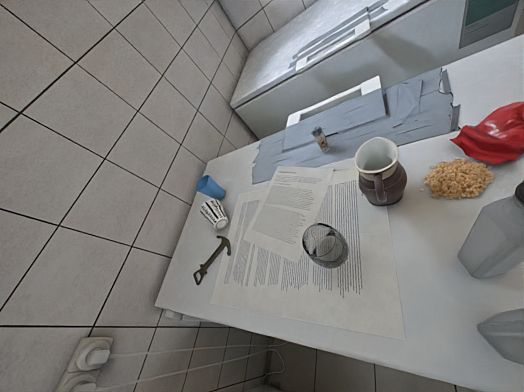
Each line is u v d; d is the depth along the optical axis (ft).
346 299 1.266
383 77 3.181
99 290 2.016
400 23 2.585
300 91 3.574
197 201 2.893
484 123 1.276
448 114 1.457
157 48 2.947
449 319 0.982
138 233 2.392
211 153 3.554
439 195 1.253
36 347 1.636
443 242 1.133
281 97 3.727
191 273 2.218
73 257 1.892
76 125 2.046
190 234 2.592
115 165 2.287
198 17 3.761
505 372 0.825
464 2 2.344
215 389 2.960
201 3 3.886
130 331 2.186
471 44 2.672
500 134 1.202
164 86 2.956
